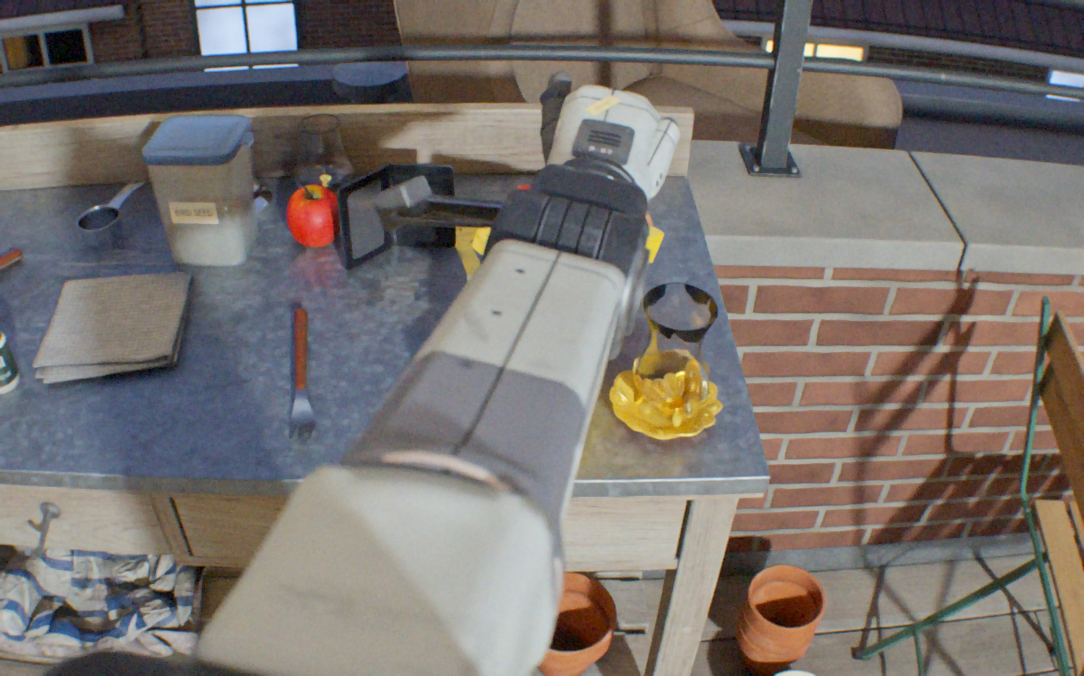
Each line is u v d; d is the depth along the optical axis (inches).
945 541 72.08
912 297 56.36
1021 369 60.55
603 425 35.81
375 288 41.50
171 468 33.49
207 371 37.35
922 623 64.11
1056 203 56.96
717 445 35.17
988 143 128.06
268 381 37.04
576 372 13.31
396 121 46.47
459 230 44.82
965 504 69.34
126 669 6.45
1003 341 58.88
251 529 36.59
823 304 56.53
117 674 6.32
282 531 9.13
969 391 61.64
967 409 62.73
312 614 8.00
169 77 127.87
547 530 9.81
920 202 55.83
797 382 60.47
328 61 52.67
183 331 39.12
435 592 8.41
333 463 34.03
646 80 94.08
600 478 33.89
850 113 83.60
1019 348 59.33
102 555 56.37
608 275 16.80
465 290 15.48
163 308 39.42
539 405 12.20
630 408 36.13
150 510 35.90
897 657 67.06
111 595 52.57
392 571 8.63
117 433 34.64
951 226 54.03
